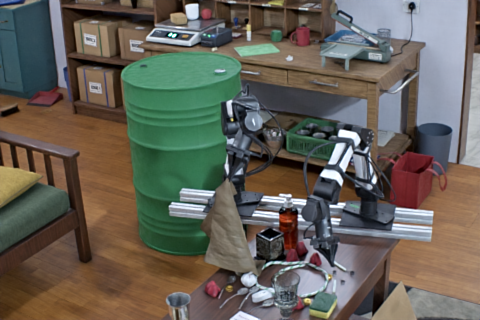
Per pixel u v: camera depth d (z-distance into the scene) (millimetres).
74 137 5141
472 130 4924
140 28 5019
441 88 4329
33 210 3242
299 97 4926
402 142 4370
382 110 4613
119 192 4311
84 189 4367
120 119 5337
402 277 3351
